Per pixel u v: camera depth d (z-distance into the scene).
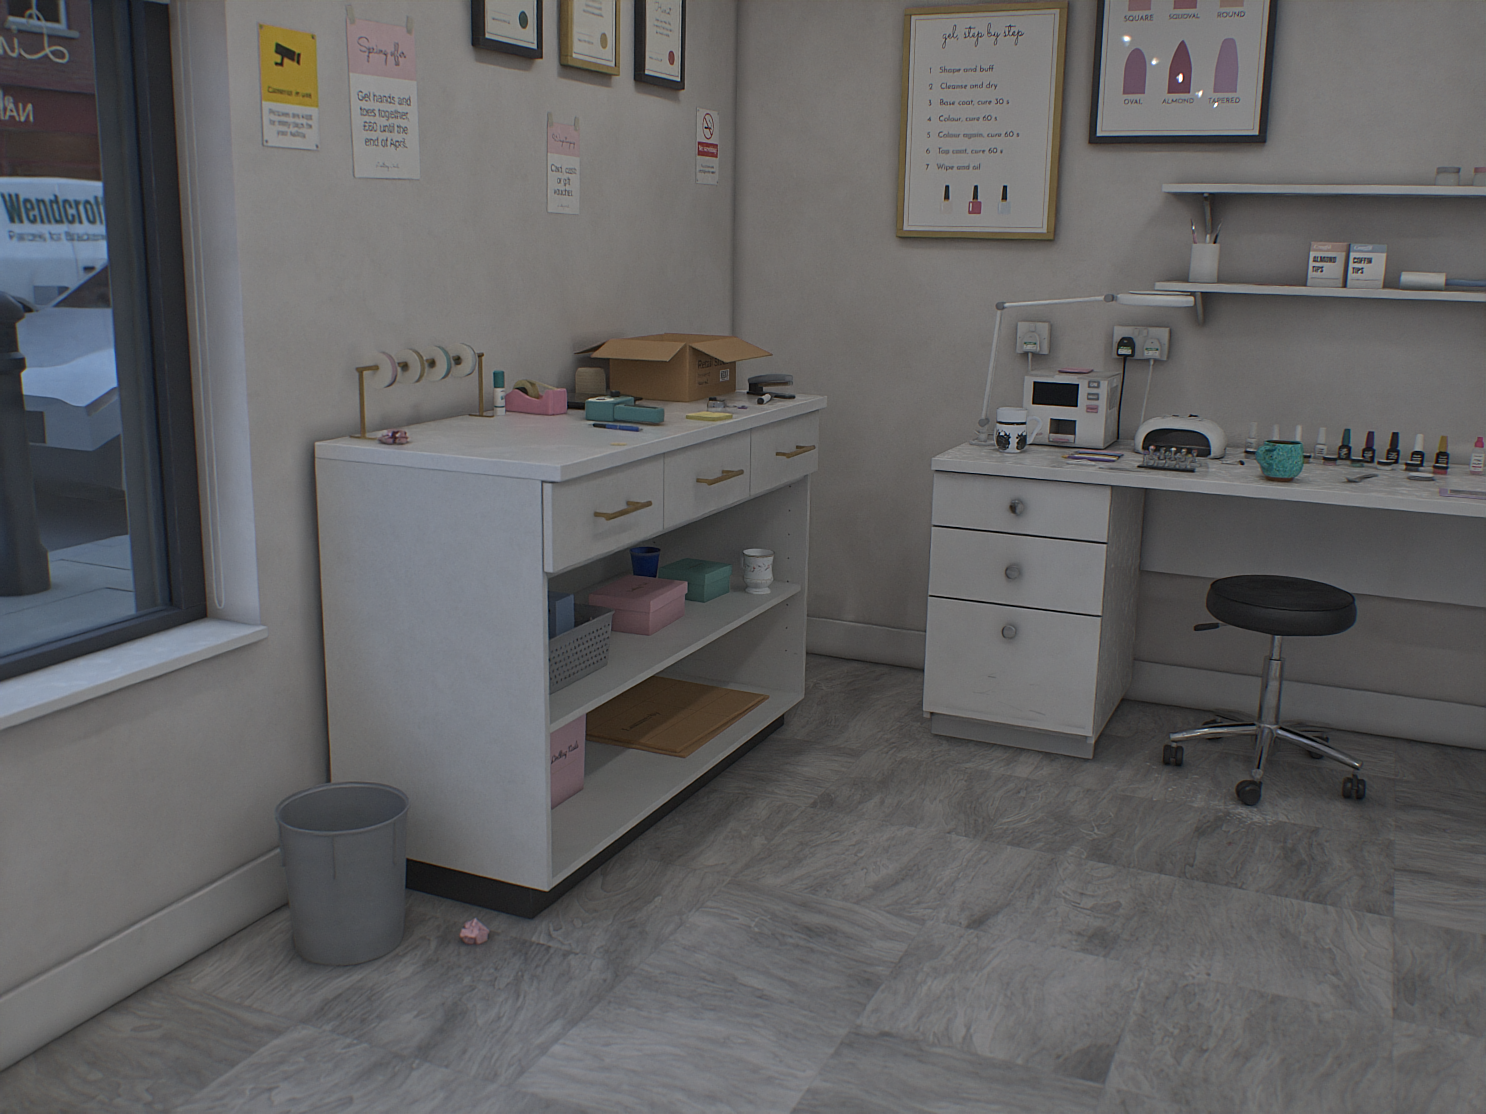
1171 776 3.522
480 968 2.548
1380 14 3.510
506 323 3.281
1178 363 3.879
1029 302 3.676
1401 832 3.201
